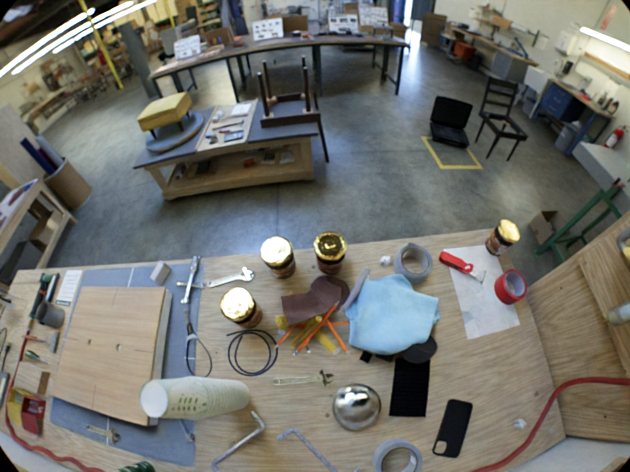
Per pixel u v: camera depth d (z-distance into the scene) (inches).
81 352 18.87
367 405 17.31
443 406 18.18
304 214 76.62
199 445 16.63
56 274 26.61
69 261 69.88
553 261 61.02
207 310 25.19
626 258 9.43
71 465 12.48
